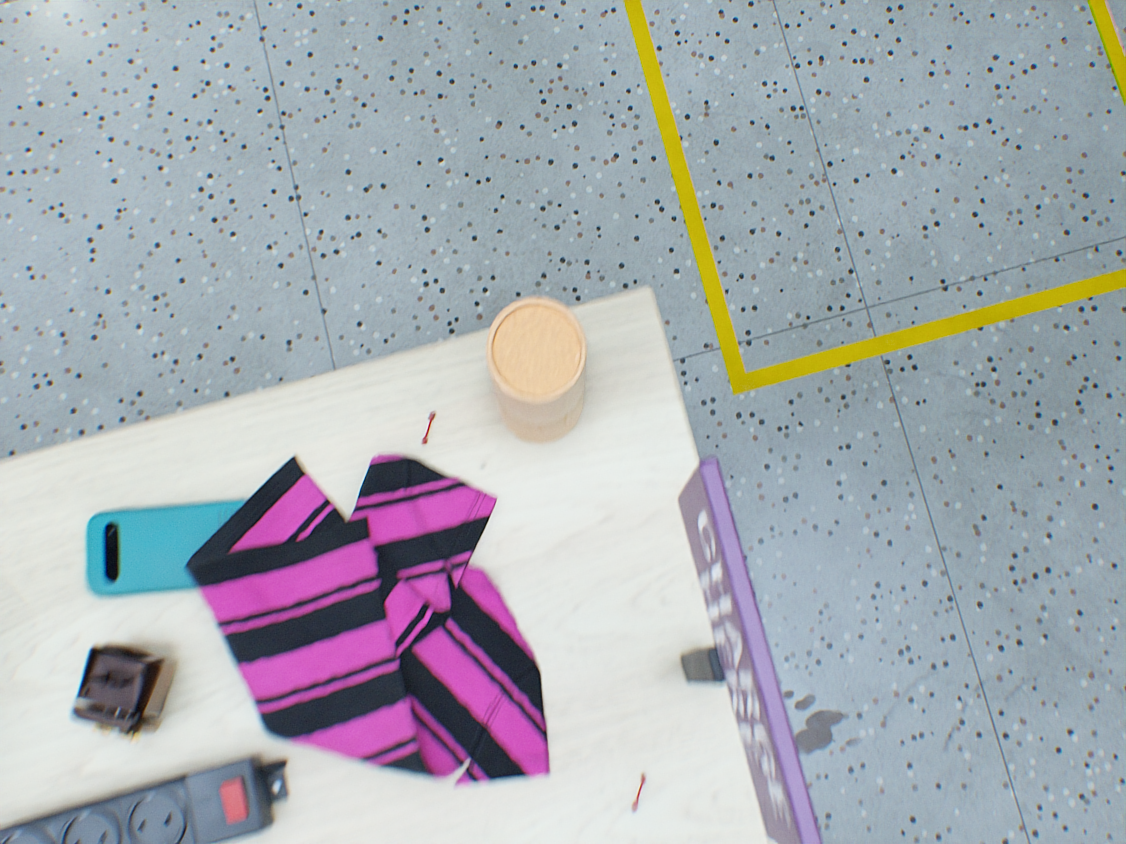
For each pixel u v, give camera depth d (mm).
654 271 2051
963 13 2144
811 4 2145
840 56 2127
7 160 2080
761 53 2127
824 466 1991
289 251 2054
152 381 2010
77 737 982
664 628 1001
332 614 977
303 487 1017
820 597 1951
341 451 1027
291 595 987
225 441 1028
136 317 2030
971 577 1959
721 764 981
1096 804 1895
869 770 1902
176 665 993
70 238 2055
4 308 2031
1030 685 1928
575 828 971
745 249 2060
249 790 937
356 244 2057
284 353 2020
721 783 979
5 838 925
